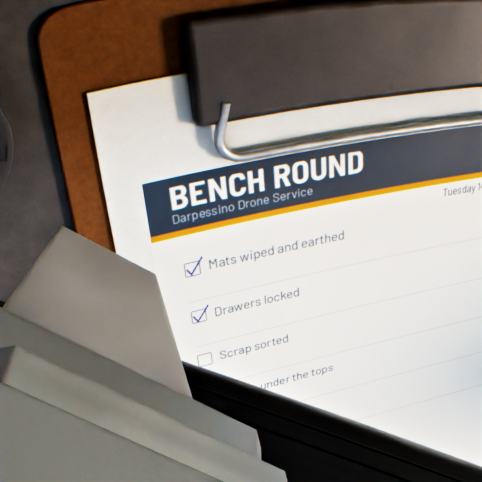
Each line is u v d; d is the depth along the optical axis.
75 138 0.174
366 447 0.087
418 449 0.088
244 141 0.187
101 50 0.161
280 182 0.198
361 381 0.256
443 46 0.180
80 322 0.071
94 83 0.166
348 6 0.167
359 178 0.205
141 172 0.184
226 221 0.201
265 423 0.087
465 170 0.213
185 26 0.160
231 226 0.203
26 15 0.151
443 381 0.269
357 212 0.212
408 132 0.196
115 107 0.171
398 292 0.236
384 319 0.241
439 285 0.239
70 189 0.182
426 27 0.175
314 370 0.246
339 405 0.260
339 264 0.222
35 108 0.167
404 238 0.223
